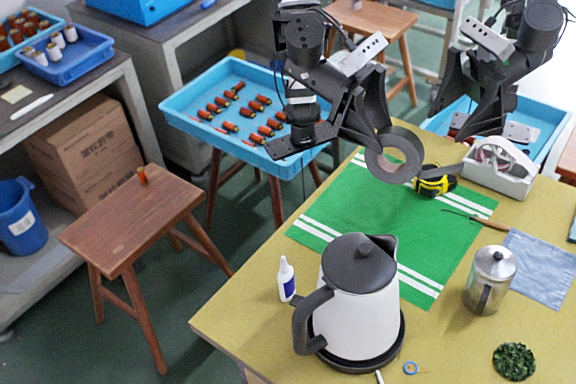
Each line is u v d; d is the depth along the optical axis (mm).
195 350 1805
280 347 962
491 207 1164
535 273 1038
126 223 1530
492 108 820
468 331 962
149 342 1659
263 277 1072
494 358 917
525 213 1147
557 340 937
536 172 1146
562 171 1595
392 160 1286
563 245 1082
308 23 770
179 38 1905
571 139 1671
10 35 1818
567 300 992
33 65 1675
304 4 870
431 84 2631
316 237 1134
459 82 869
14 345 1851
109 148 1963
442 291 1024
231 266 2043
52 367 1785
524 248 1082
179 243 2058
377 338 868
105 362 1790
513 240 1098
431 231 1127
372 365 905
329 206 1194
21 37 1837
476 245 1096
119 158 2019
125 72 1807
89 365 1784
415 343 952
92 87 1722
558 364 906
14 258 2013
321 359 932
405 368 916
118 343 1838
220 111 1838
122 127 1972
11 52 1749
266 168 1628
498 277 891
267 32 2778
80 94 1696
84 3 2087
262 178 2369
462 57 2675
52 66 1756
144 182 1623
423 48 3036
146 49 1932
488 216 1146
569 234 1093
